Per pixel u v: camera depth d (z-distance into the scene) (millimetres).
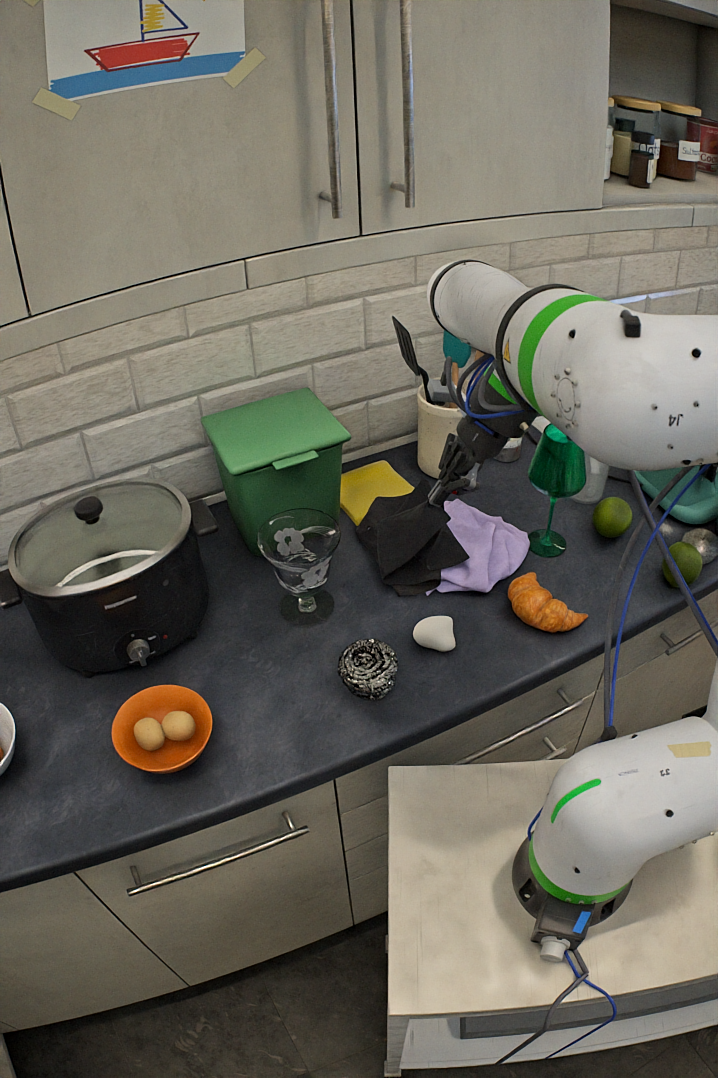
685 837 610
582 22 732
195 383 1183
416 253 864
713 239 1512
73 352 1048
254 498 1130
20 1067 1190
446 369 962
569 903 694
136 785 890
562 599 1123
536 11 702
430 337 1345
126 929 1014
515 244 1294
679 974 653
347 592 1157
